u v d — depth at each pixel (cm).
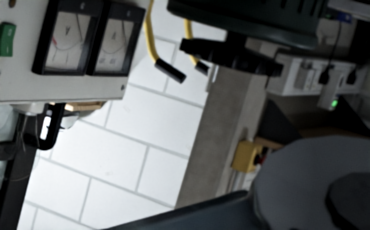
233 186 258.1
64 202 419.0
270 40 82.0
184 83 386.3
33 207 427.2
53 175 420.7
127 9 96.0
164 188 394.5
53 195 421.6
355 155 6.1
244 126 254.0
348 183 5.8
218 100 249.7
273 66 86.1
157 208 396.7
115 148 404.3
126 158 402.1
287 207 5.7
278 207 5.7
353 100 351.1
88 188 412.6
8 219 142.8
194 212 5.9
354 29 332.8
